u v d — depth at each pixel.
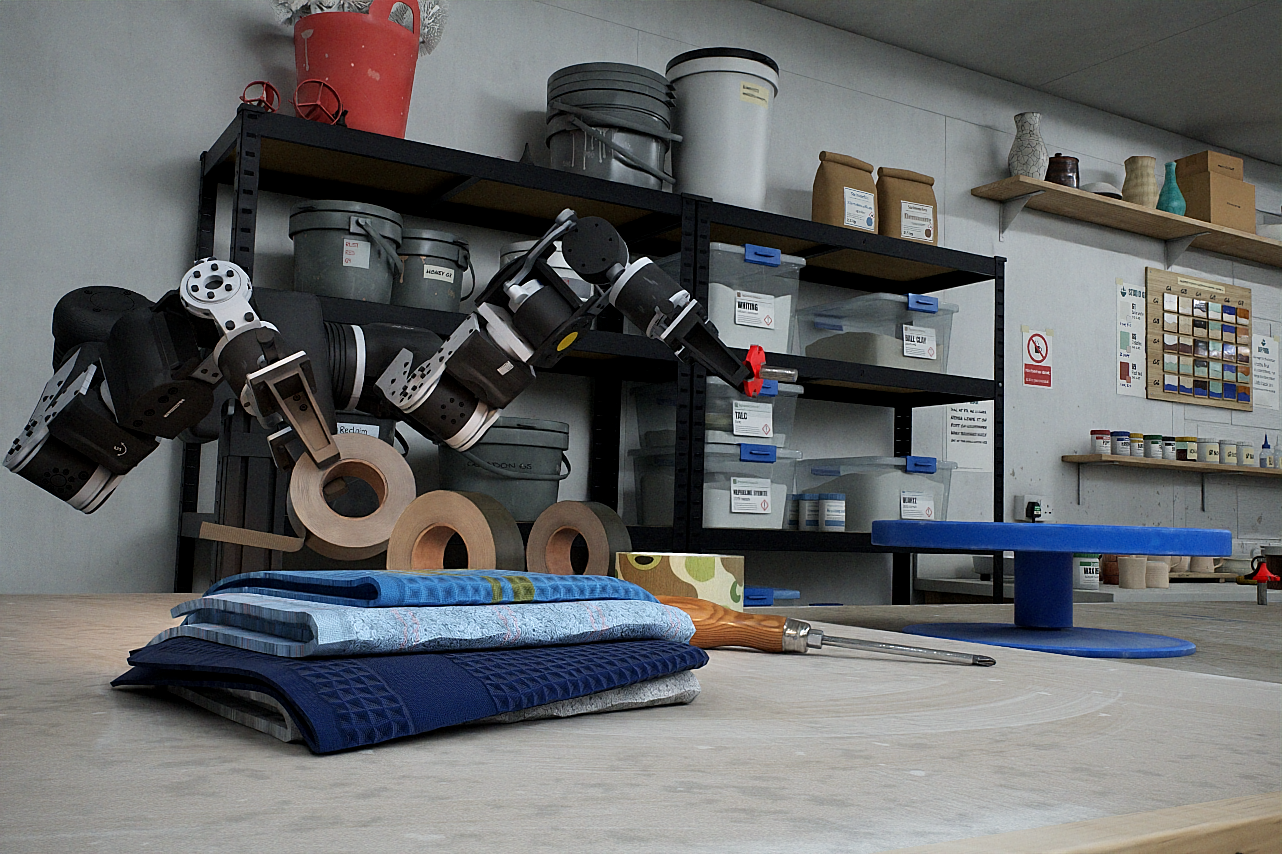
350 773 0.346
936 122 3.957
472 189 2.853
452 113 3.052
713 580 0.889
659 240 3.301
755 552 3.469
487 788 0.332
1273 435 4.856
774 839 0.287
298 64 2.597
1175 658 0.941
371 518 0.892
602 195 2.752
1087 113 4.364
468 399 1.170
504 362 1.138
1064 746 0.427
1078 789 0.354
